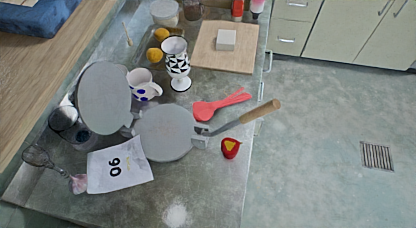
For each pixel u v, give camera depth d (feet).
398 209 4.895
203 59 3.090
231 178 2.349
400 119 5.938
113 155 2.510
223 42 3.072
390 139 5.678
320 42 6.146
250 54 3.107
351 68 6.814
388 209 4.901
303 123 5.973
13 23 1.472
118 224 2.172
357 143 5.655
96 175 2.378
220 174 2.373
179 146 2.433
